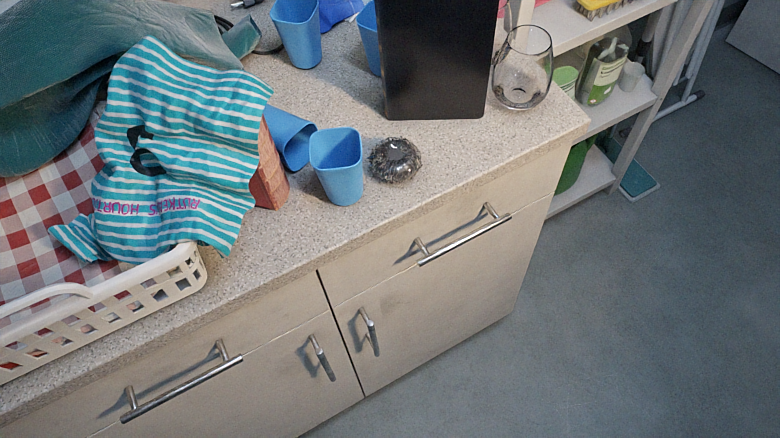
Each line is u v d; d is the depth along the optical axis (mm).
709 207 1784
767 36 2022
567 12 1067
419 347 1323
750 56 2128
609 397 1486
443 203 786
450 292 1139
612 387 1500
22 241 707
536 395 1493
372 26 853
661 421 1451
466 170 783
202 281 687
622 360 1537
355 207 756
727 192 1812
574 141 1372
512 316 1609
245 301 712
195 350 776
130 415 734
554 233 1748
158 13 756
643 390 1493
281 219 748
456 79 761
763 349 1542
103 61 696
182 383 757
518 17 903
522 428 1451
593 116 1397
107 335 670
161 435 939
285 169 792
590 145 1688
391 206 755
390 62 735
